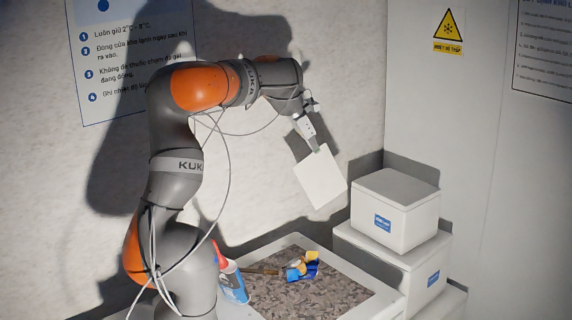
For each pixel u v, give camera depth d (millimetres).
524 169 1735
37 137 1249
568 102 1515
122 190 1486
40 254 1345
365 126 2200
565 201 1625
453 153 1988
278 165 1910
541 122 1625
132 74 1394
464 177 1976
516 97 1679
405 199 1768
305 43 1816
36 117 1231
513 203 1814
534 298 1835
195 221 1718
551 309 1776
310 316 1437
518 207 1800
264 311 1465
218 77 1110
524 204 1774
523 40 1585
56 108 1265
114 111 1390
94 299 1518
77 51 1256
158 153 1086
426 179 2148
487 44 1710
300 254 1757
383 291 1539
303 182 1657
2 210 1228
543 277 1778
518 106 1683
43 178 1294
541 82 1578
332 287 1568
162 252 1042
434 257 1854
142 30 1371
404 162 2226
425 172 2141
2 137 1177
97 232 1464
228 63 1223
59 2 1177
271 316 1442
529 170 1718
